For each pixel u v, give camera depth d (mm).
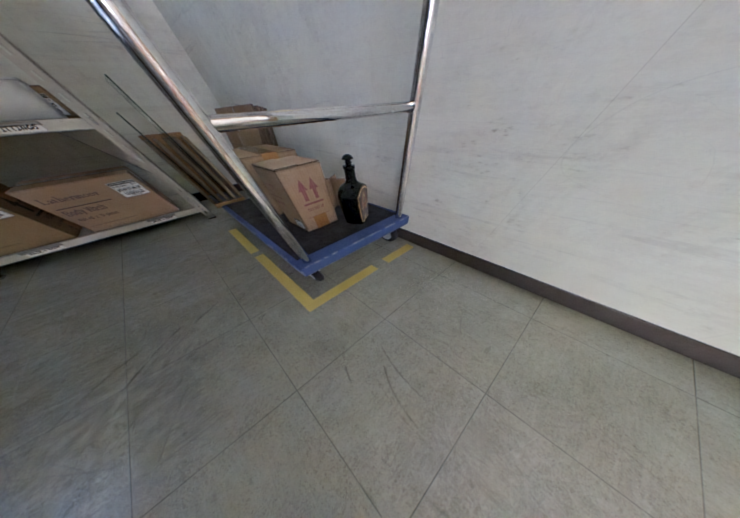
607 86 215
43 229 657
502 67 256
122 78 732
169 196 1041
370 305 503
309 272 443
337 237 504
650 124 215
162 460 296
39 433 329
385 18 297
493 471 270
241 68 621
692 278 287
